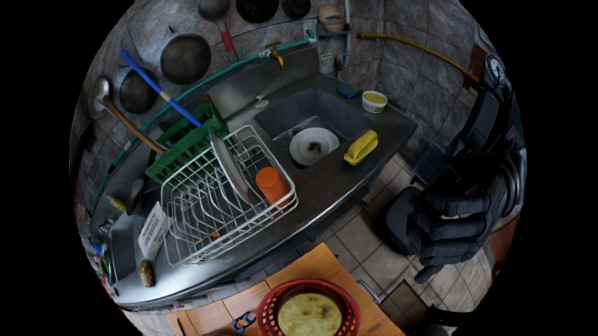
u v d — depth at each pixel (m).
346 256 0.948
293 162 0.652
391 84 1.018
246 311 0.208
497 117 0.145
